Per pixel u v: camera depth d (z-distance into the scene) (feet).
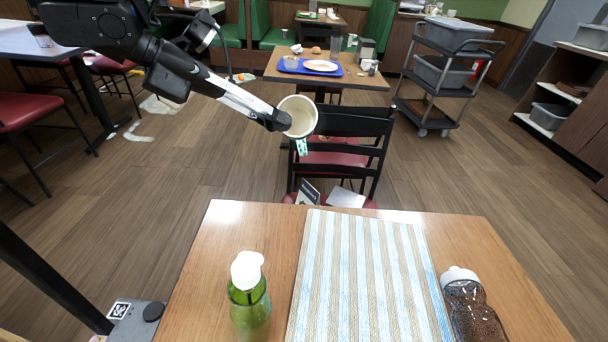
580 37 7.755
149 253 4.256
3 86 7.172
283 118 1.426
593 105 7.199
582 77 8.999
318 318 1.443
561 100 9.558
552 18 10.687
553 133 8.652
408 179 6.513
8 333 2.473
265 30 11.844
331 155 4.267
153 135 7.044
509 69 12.507
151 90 1.114
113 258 4.130
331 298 1.538
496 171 7.176
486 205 5.990
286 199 3.379
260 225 1.943
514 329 1.507
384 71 12.912
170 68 1.068
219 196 5.441
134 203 5.075
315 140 4.598
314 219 2.019
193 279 1.569
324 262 1.726
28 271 1.941
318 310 1.477
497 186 6.620
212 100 9.157
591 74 8.931
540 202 6.260
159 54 1.032
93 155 6.133
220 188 5.632
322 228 1.955
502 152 8.071
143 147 6.566
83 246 4.248
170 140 6.926
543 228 5.560
